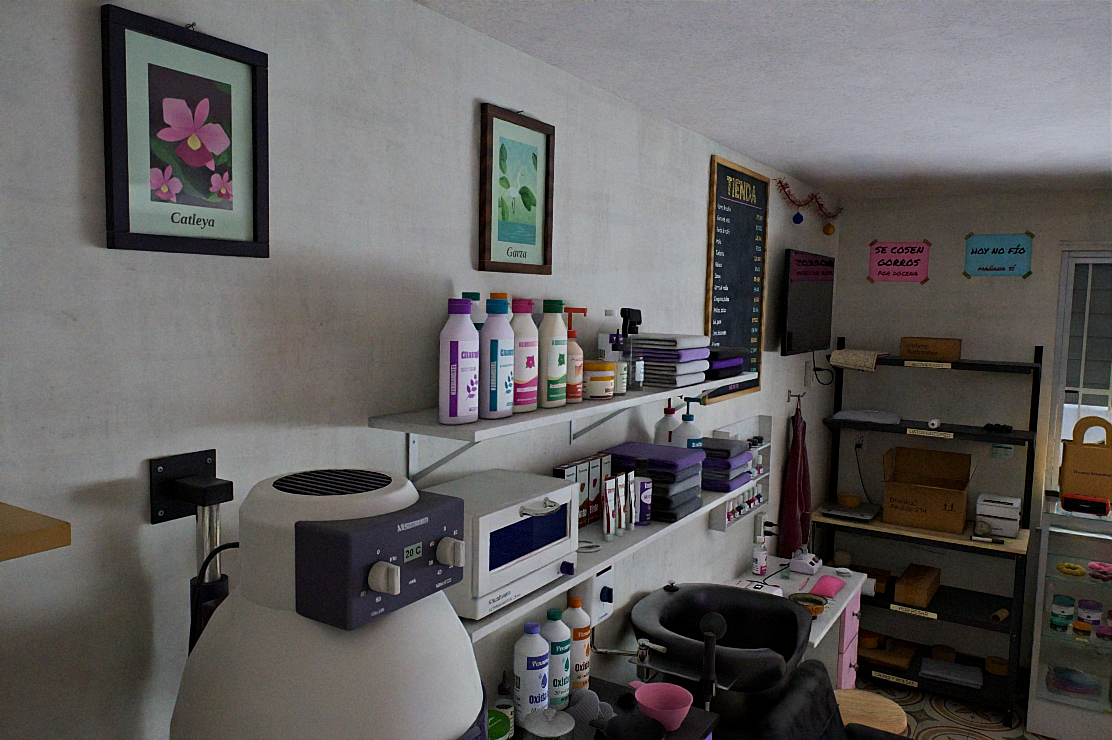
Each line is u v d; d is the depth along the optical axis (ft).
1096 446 12.062
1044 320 12.599
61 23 3.251
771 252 11.043
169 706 3.856
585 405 5.571
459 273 5.462
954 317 13.250
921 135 8.523
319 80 4.360
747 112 7.652
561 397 5.451
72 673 3.460
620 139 7.235
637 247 7.656
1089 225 12.217
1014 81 6.389
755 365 10.709
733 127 8.335
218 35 3.839
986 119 7.720
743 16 5.058
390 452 5.014
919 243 13.445
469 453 5.686
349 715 2.849
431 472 5.355
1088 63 5.873
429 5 4.988
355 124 4.596
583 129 6.689
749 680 6.869
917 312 13.534
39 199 3.226
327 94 4.412
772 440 11.649
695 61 6.042
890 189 12.641
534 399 5.235
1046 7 4.791
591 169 6.842
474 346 4.667
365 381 4.795
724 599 8.341
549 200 6.219
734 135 8.741
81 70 3.327
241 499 4.119
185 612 3.894
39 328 3.257
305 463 4.454
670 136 8.105
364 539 2.882
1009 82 6.421
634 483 6.687
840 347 14.113
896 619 14.025
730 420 10.118
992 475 13.112
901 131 8.347
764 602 8.176
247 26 3.967
